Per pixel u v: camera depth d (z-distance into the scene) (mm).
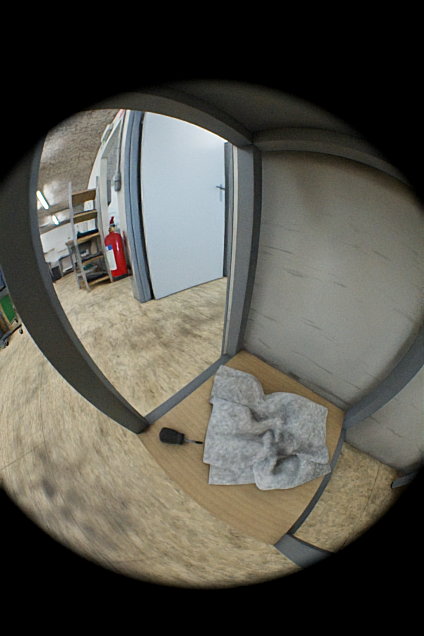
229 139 96
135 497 220
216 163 752
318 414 263
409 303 77
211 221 1157
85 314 1105
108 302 1265
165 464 214
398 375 98
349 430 274
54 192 780
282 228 244
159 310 1083
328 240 184
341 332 247
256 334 460
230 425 284
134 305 1170
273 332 407
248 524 97
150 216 790
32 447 182
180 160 588
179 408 323
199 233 1154
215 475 196
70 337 106
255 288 384
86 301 1357
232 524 102
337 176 77
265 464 181
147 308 1116
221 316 1003
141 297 1155
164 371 647
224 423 289
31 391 414
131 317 1018
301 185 148
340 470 207
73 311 1185
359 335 209
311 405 278
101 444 349
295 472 163
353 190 74
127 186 564
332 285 225
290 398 305
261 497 146
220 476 193
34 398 391
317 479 141
